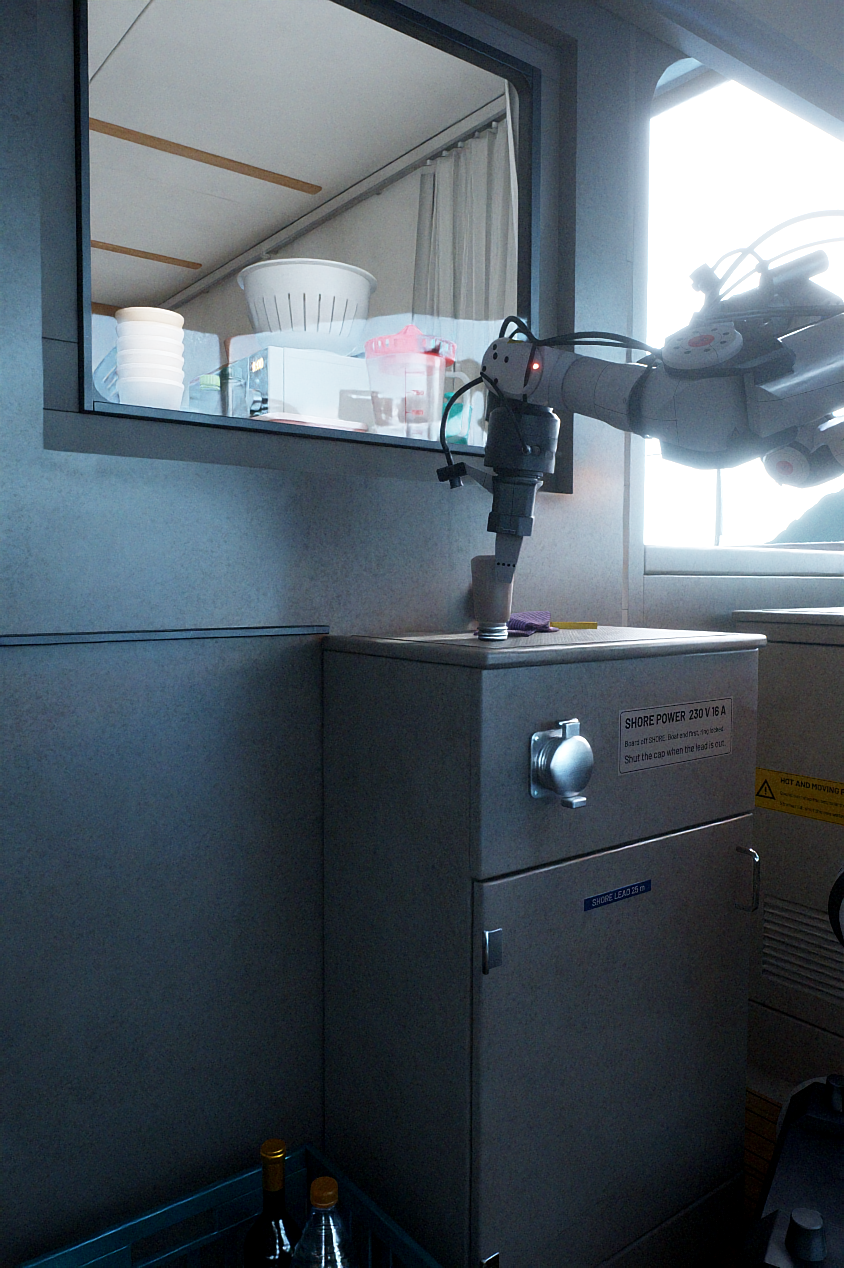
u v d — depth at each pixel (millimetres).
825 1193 1230
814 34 1750
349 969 1284
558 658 1101
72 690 1112
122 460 1136
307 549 1300
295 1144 1333
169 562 1178
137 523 1151
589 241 1616
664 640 1231
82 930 1132
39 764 1092
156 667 1174
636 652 1187
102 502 1123
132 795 1163
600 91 1616
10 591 1064
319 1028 1349
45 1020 1110
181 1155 1226
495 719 1060
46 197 1107
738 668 1346
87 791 1128
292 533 1285
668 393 929
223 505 1220
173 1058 1212
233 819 1250
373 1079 1245
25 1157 1103
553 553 1597
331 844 1312
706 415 930
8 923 1079
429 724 1122
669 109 1962
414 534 1413
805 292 1335
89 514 1114
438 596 1447
